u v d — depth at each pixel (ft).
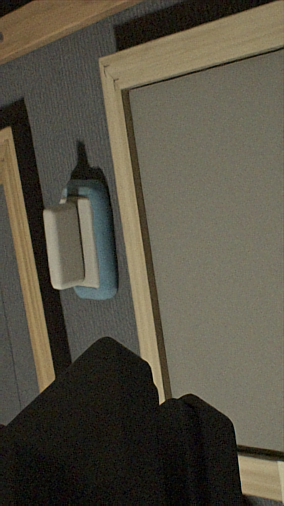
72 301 3.365
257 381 2.669
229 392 2.761
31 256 3.386
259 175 2.550
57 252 3.113
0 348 3.782
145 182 2.903
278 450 2.647
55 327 3.398
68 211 3.126
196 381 2.861
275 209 2.525
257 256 2.599
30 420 0.421
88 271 3.157
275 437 2.648
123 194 2.956
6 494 0.364
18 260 3.454
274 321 2.587
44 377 3.438
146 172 2.893
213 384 2.807
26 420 0.423
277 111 2.470
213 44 2.576
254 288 2.625
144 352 2.993
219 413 0.422
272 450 2.664
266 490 2.675
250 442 2.726
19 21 3.218
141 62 2.804
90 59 3.091
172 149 2.791
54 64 3.241
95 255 3.128
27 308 3.456
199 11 2.694
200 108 2.680
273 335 2.597
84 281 3.182
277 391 2.617
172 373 2.939
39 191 3.402
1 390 3.824
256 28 2.454
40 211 3.399
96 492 0.368
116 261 3.142
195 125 2.705
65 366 3.408
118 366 0.389
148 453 0.376
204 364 2.824
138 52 2.808
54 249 3.113
